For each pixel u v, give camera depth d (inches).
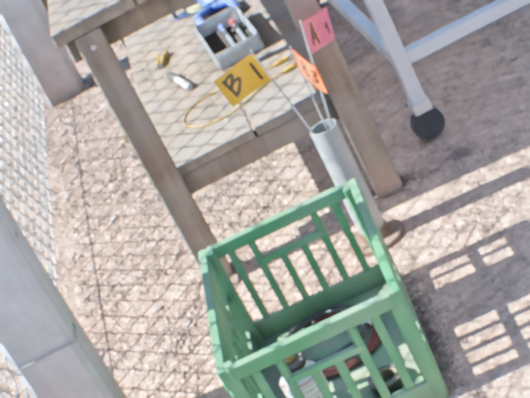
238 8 129.09
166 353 105.38
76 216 132.44
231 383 84.06
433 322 94.80
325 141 100.78
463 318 93.79
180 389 100.58
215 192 124.20
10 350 88.93
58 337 89.43
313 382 87.83
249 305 106.17
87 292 118.73
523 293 93.35
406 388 86.79
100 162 140.78
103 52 99.31
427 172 111.75
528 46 123.06
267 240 113.23
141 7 100.70
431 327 94.42
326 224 111.47
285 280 107.02
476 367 88.94
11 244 85.98
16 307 87.69
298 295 104.51
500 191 104.99
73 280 121.68
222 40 124.92
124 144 141.99
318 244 109.42
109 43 100.31
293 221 96.88
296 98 108.35
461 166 110.37
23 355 89.34
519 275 95.21
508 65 121.51
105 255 123.04
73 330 90.96
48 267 117.80
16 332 88.47
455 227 103.41
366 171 109.22
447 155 112.70
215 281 95.04
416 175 112.06
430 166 112.34
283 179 120.87
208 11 131.98
